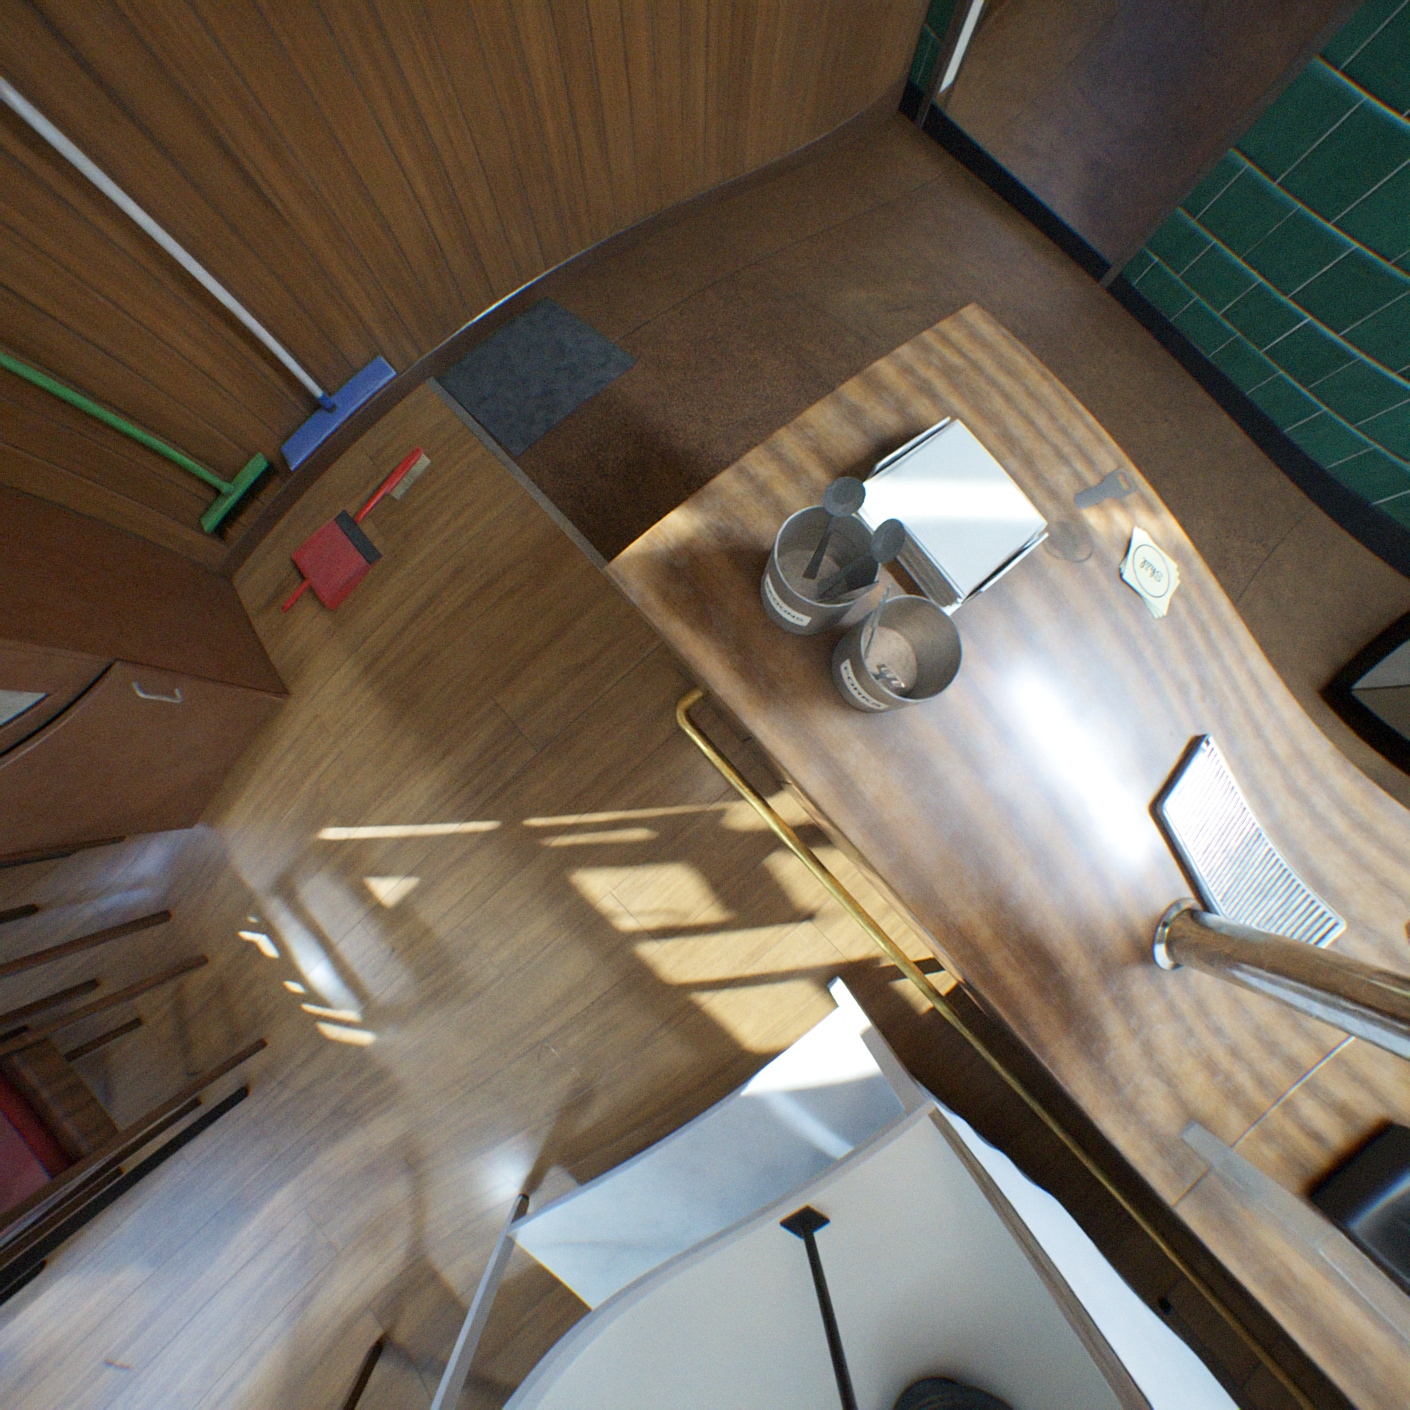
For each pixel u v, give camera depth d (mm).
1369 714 1591
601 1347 740
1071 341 1728
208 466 1230
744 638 697
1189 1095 647
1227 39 1831
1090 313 1743
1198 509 1679
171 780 1276
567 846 1586
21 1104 1085
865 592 515
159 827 1354
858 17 1452
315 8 822
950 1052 1539
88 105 773
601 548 1647
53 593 855
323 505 1662
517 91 1026
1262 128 1338
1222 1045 653
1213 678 697
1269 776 686
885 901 1463
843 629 699
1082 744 689
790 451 716
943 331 735
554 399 1680
